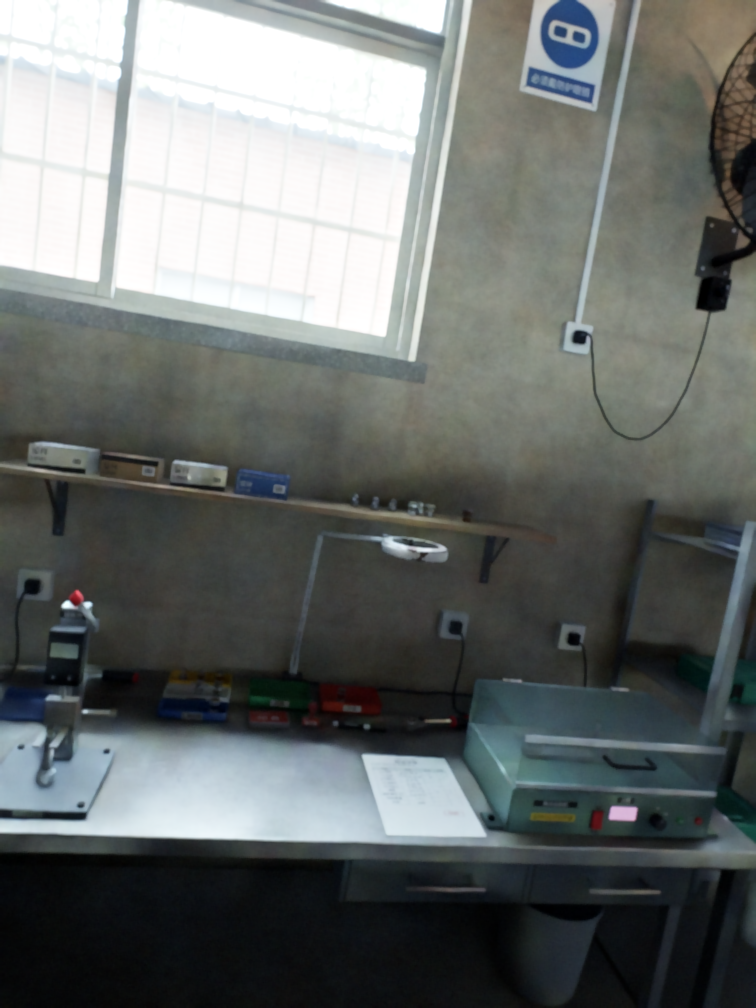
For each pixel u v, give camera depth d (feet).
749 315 6.617
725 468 6.823
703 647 7.095
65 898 5.680
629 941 6.502
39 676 5.506
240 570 6.085
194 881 6.120
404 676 6.530
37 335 5.495
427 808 4.408
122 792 4.078
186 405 5.787
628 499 6.679
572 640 6.580
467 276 6.058
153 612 6.001
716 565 6.974
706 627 7.064
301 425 5.990
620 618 6.863
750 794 7.493
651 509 6.524
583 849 4.247
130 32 5.588
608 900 4.538
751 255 6.526
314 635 6.303
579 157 6.080
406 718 5.535
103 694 5.359
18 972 4.904
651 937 6.606
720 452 6.786
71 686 4.077
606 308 6.340
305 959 5.426
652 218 6.289
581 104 6.004
